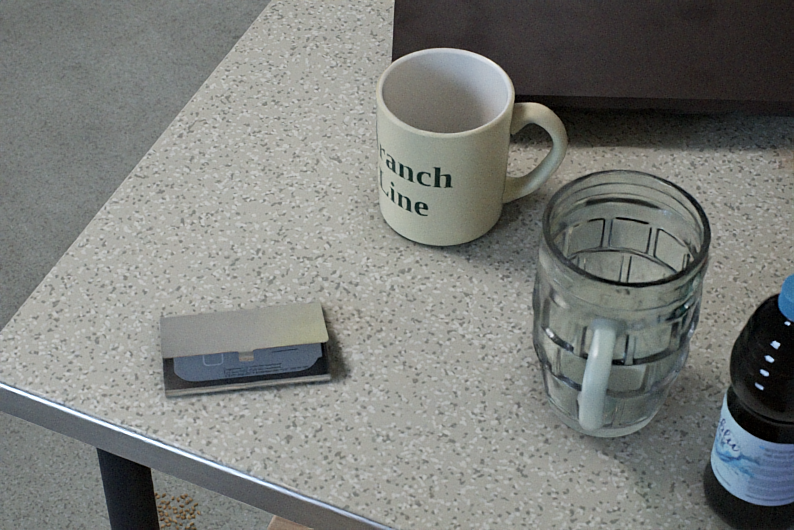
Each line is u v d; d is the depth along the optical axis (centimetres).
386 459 99.0
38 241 215.0
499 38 118.5
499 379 103.0
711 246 110.5
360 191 113.8
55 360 103.9
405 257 109.8
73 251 110.0
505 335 105.4
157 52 239.6
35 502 188.4
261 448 99.5
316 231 111.3
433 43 118.1
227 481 99.5
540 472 98.4
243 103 119.6
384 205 110.5
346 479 98.0
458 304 107.1
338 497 97.2
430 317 106.3
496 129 104.5
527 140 117.2
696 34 118.9
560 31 119.0
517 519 96.2
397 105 110.0
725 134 117.7
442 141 103.5
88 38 241.6
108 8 246.1
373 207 112.8
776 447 89.7
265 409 101.4
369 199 113.3
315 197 113.4
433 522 96.1
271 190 113.8
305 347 104.1
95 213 218.3
